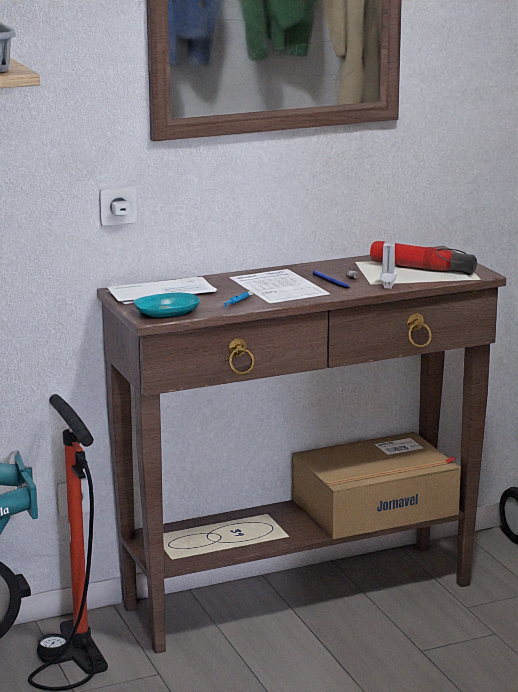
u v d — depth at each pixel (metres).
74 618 3.395
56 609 3.562
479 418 3.545
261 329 3.221
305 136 3.441
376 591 3.676
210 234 3.425
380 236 3.598
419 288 3.333
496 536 3.950
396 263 3.475
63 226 3.284
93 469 3.494
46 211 3.258
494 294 3.425
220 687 3.278
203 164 3.365
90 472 3.494
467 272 3.415
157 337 3.132
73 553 3.336
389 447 3.691
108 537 3.565
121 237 3.344
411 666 3.355
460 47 3.524
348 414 3.719
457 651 3.413
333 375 3.667
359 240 3.579
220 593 3.671
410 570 3.777
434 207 3.631
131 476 3.475
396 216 3.598
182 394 3.524
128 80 3.238
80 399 3.427
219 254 3.449
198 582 3.692
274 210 3.468
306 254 3.536
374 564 3.808
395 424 3.782
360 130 3.490
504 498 3.925
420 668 3.347
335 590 3.682
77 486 3.283
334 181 3.505
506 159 3.668
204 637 3.477
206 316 3.156
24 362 3.346
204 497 3.633
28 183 3.223
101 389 3.439
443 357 3.704
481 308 3.423
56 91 3.185
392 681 3.297
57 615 3.568
